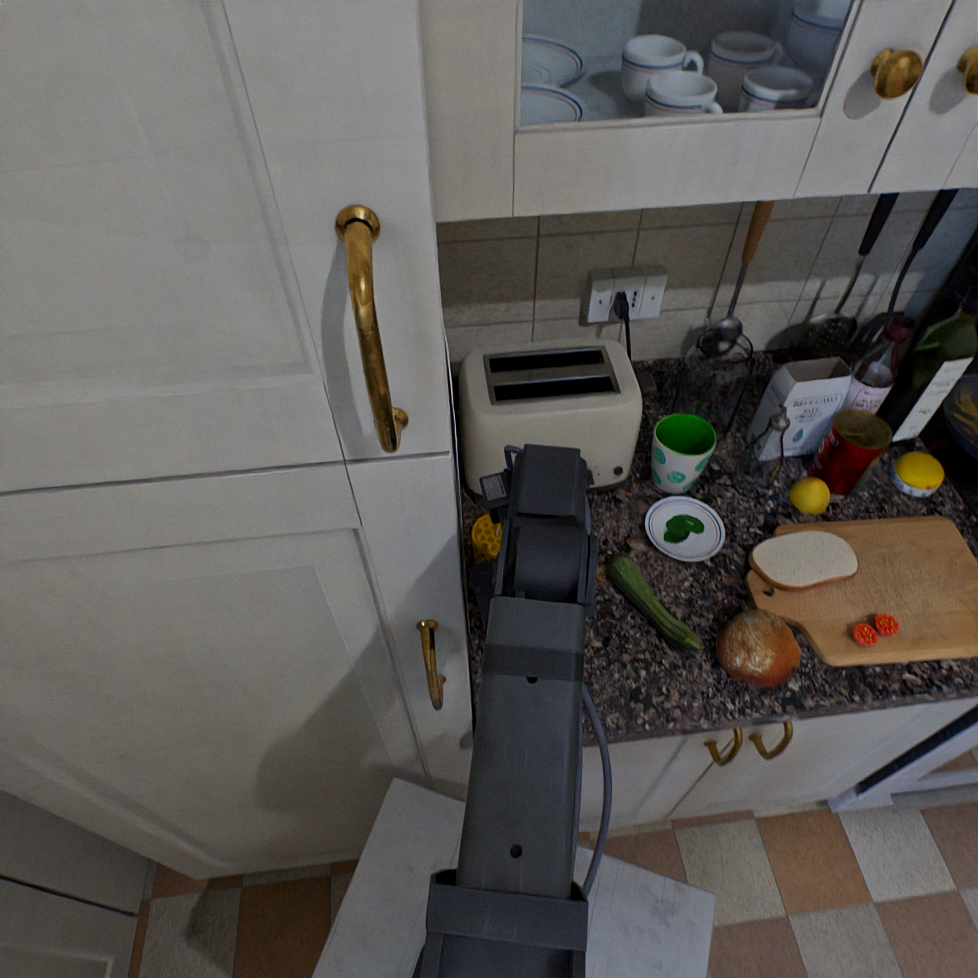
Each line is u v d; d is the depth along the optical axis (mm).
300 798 1017
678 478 1015
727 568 970
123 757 800
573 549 422
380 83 265
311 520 481
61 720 698
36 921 1053
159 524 464
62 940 1113
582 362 998
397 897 738
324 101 268
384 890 742
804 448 1091
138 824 1024
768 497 1050
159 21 246
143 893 1496
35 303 323
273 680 683
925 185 608
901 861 1529
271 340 363
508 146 537
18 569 496
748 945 1432
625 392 925
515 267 1004
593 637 903
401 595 578
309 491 456
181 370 373
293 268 325
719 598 939
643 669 875
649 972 695
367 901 735
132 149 275
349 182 295
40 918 1063
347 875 1517
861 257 987
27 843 1051
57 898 1111
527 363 987
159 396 376
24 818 1049
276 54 253
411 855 763
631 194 582
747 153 565
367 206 304
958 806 1601
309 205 301
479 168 548
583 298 1063
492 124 522
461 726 850
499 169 551
